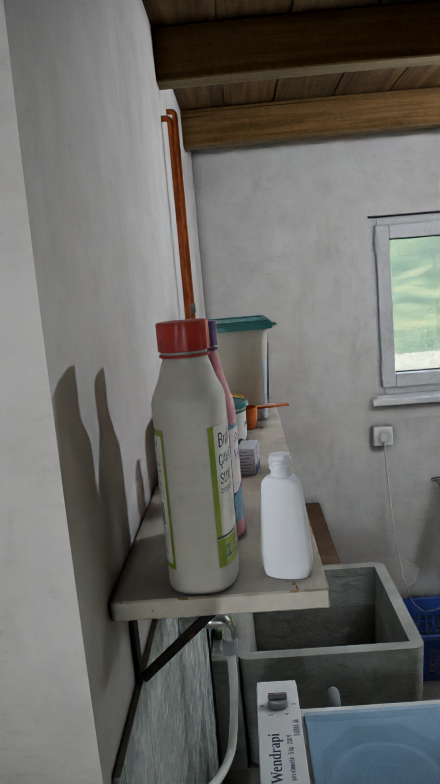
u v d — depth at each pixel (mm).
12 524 576
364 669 1725
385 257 3018
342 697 1743
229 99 2349
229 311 3026
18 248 538
